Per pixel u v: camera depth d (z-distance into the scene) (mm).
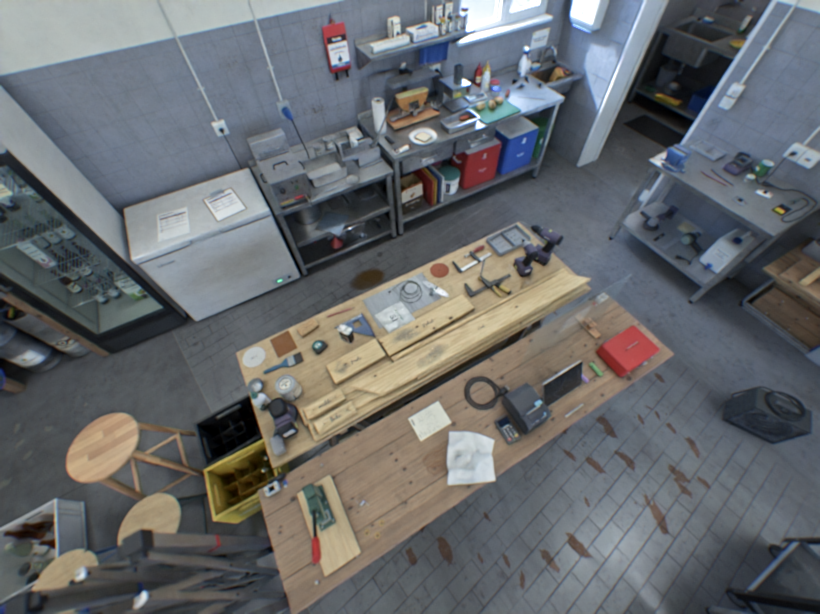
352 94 3005
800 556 1883
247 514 2177
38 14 1877
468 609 1952
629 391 2617
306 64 2672
